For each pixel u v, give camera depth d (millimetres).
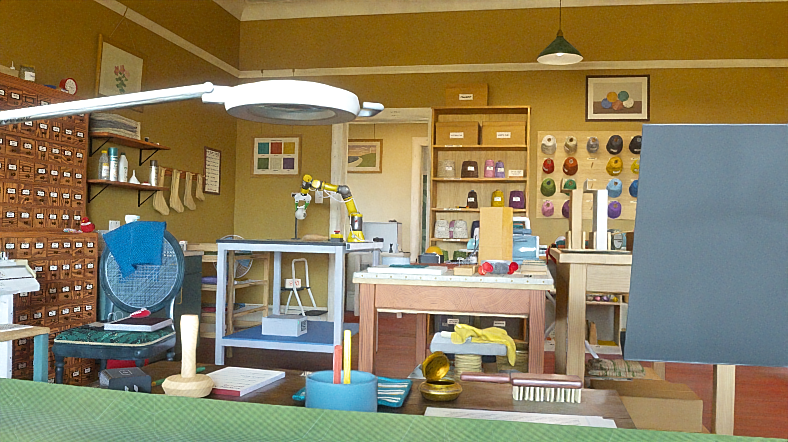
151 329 3252
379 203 8389
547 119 6144
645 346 909
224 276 4604
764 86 5774
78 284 3977
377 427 407
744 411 3748
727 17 5849
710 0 5870
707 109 5866
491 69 6250
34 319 3614
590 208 6017
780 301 847
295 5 6592
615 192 5840
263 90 924
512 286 2631
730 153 790
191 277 4906
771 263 831
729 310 866
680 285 866
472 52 6298
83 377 4030
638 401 2619
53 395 454
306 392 660
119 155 4822
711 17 5876
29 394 457
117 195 4809
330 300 6493
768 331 866
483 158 6225
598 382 2878
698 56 5892
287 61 6665
